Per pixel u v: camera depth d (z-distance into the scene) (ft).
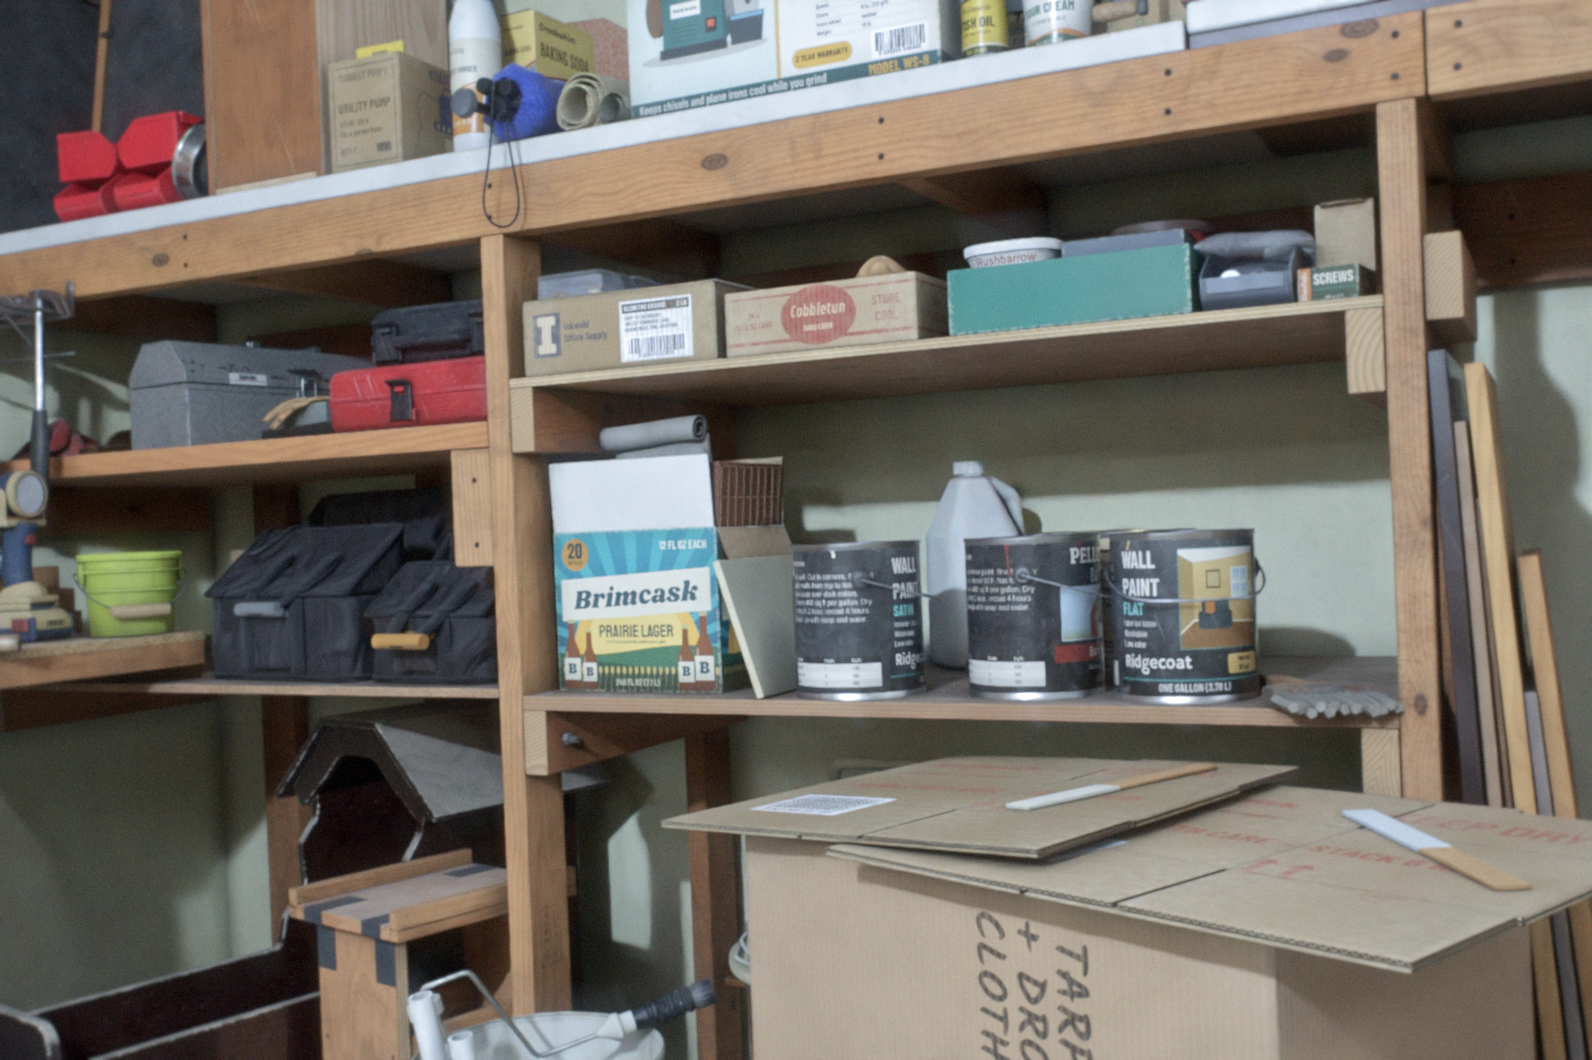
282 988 8.218
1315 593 7.346
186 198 7.954
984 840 4.314
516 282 7.008
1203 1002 3.893
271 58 7.588
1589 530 6.821
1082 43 5.732
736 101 6.394
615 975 9.184
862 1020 4.765
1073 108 5.740
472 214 6.993
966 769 5.853
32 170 9.188
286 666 7.775
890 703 6.137
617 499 6.913
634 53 6.684
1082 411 7.831
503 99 6.853
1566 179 6.702
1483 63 5.117
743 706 6.436
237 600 7.997
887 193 7.783
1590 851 4.116
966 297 5.960
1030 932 4.284
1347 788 7.303
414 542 8.380
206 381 8.051
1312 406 7.332
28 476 7.789
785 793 5.551
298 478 9.488
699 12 6.539
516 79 6.804
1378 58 5.262
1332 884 3.876
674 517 6.784
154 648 7.877
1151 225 6.201
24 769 9.232
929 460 8.210
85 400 9.698
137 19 8.825
